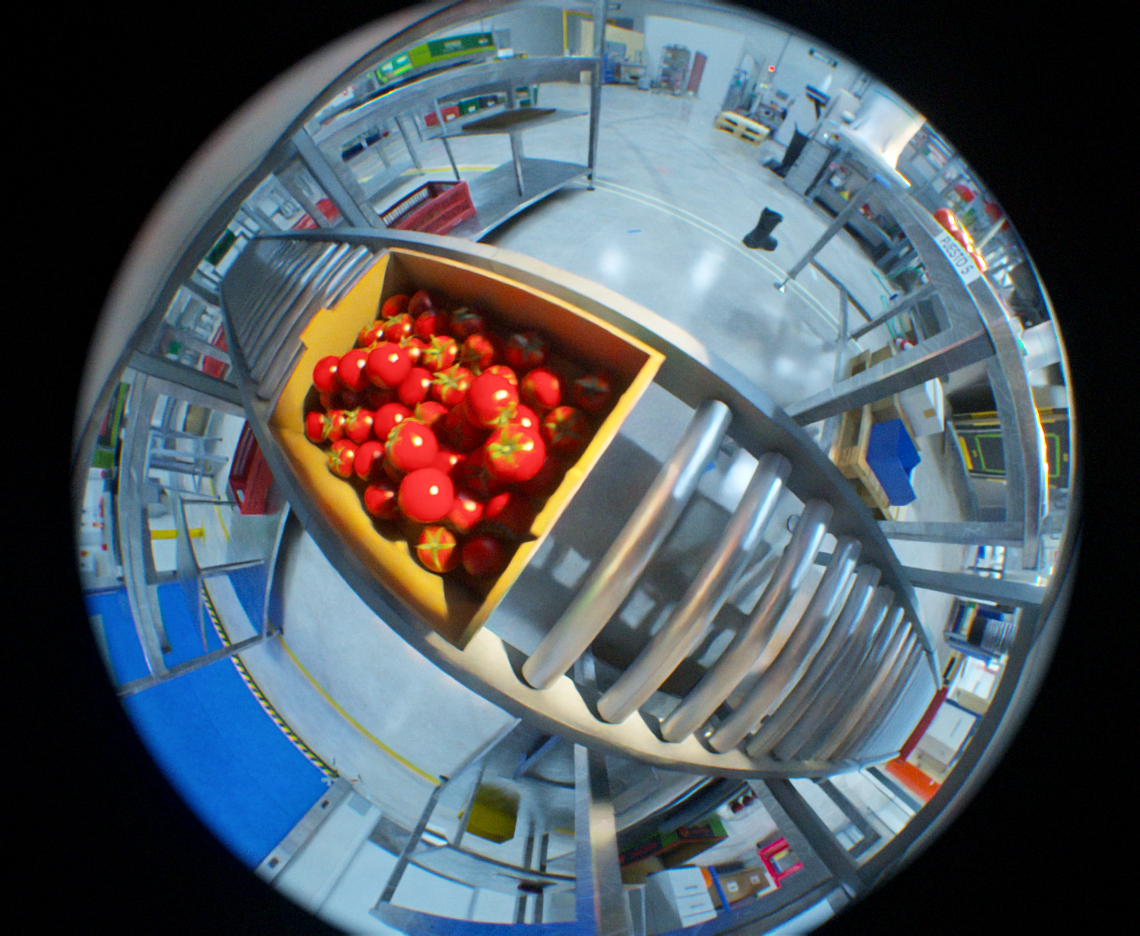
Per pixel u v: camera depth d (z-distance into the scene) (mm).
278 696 661
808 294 850
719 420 277
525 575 751
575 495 769
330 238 326
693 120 1199
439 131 1146
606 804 176
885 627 270
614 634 736
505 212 707
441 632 167
